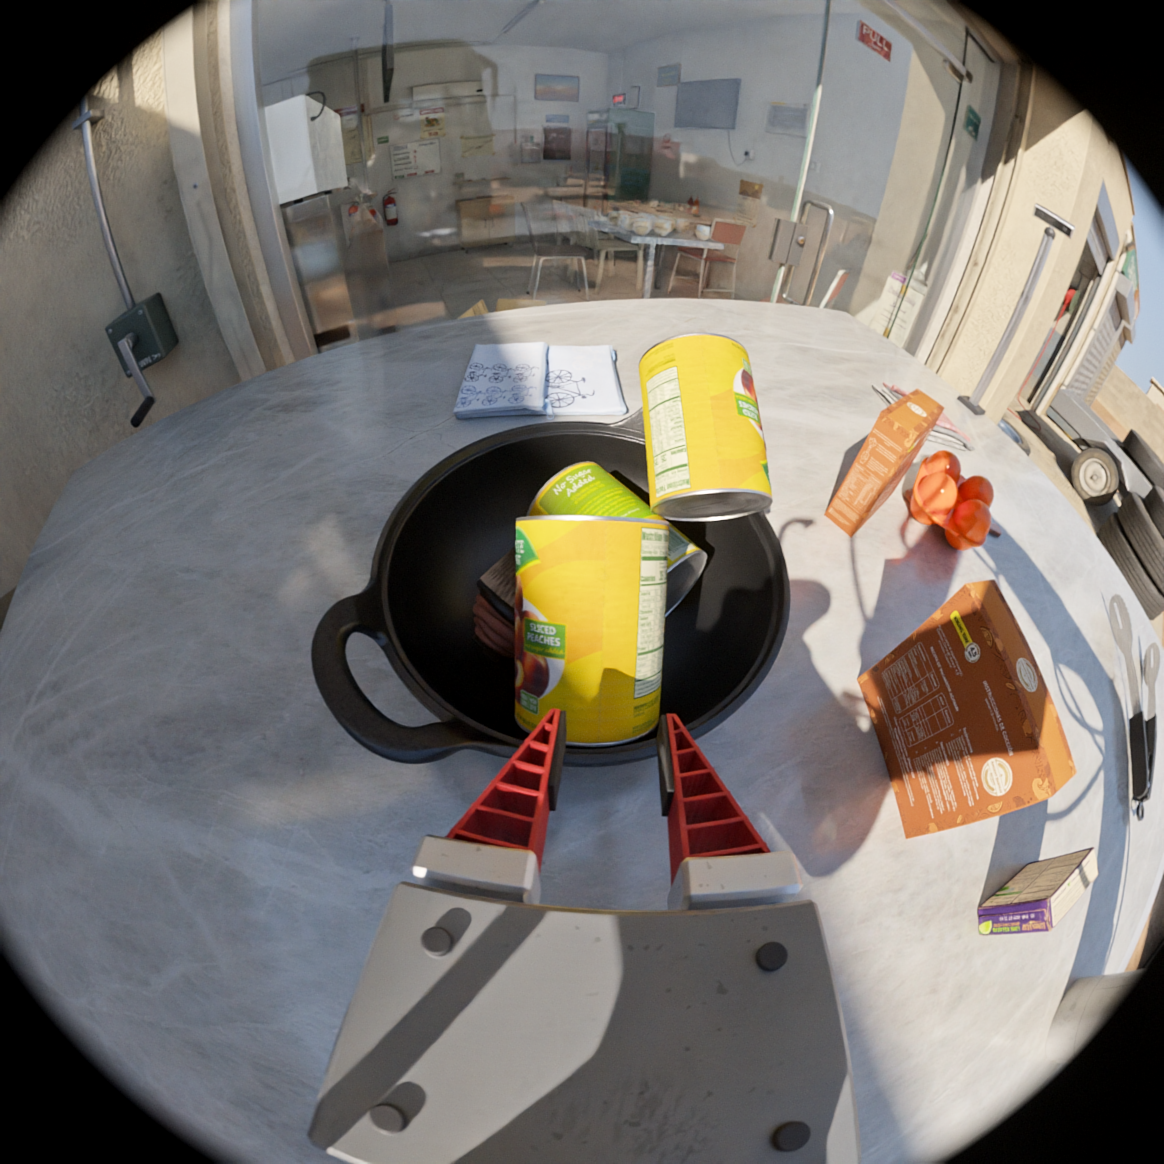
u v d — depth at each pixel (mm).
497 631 247
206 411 509
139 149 216
